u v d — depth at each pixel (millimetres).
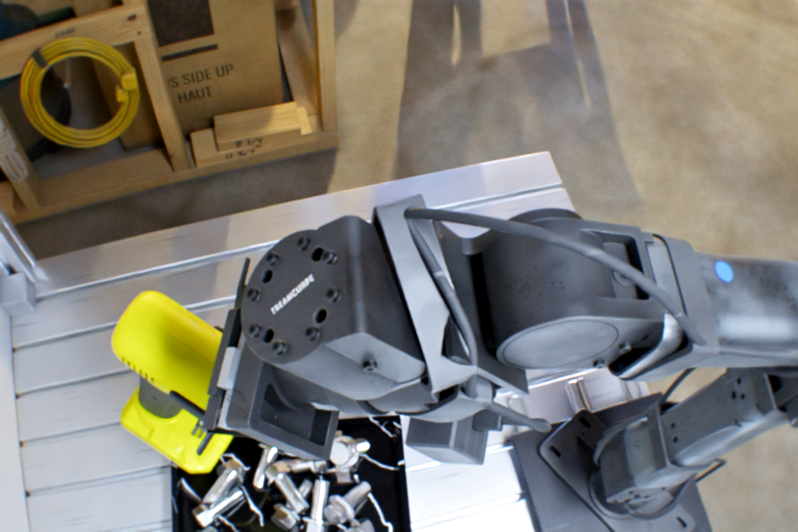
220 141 1873
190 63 1792
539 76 2164
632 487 658
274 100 1999
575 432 829
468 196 1009
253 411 409
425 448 452
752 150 2082
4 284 886
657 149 2061
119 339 505
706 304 354
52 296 931
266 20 1745
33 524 786
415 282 336
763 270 383
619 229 358
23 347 896
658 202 1978
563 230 346
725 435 555
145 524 803
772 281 382
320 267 327
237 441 832
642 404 856
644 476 644
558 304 330
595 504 787
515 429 866
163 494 815
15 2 2289
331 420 461
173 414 645
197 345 511
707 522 792
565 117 2096
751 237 1942
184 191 1941
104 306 918
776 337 371
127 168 1921
